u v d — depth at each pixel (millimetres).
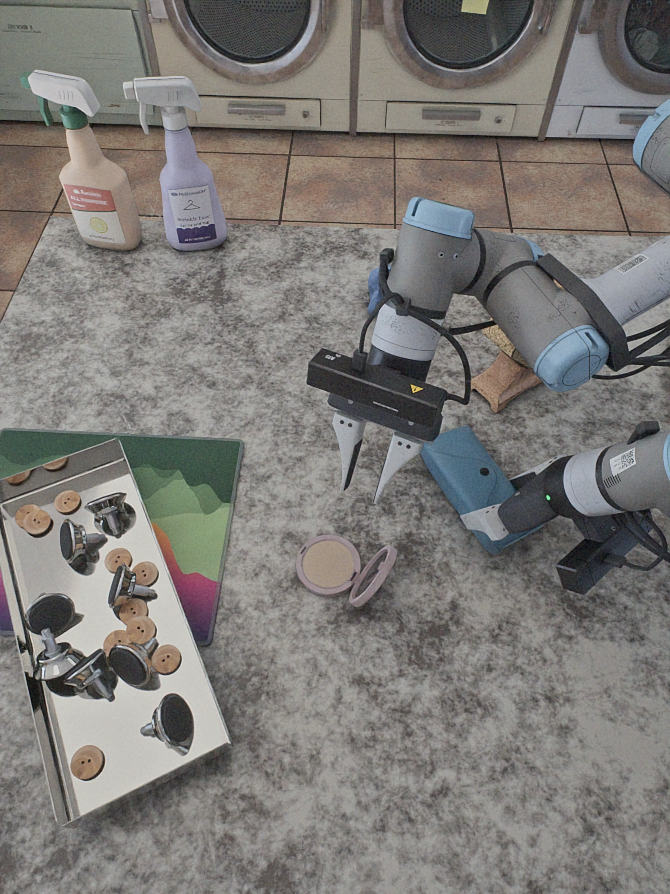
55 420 893
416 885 597
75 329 990
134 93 889
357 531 799
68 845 614
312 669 705
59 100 905
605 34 2507
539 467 760
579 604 747
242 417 897
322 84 2750
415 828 622
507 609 744
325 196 2676
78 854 610
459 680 699
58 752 650
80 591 742
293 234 1119
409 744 663
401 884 597
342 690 693
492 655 714
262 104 2814
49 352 964
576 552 657
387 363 632
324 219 2591
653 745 664
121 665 673
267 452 864
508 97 2757
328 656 713
